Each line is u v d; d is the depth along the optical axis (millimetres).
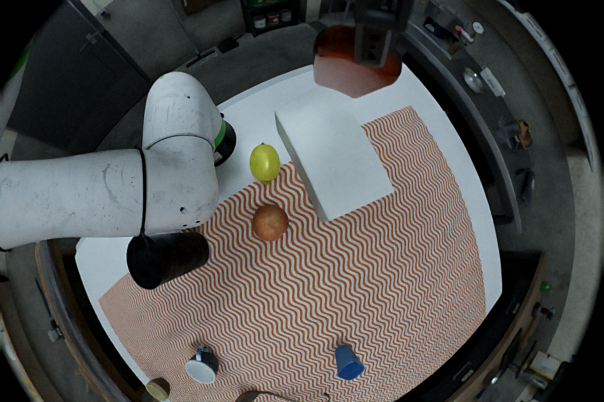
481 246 449
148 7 414
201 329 436
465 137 857
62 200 79
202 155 243
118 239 445
